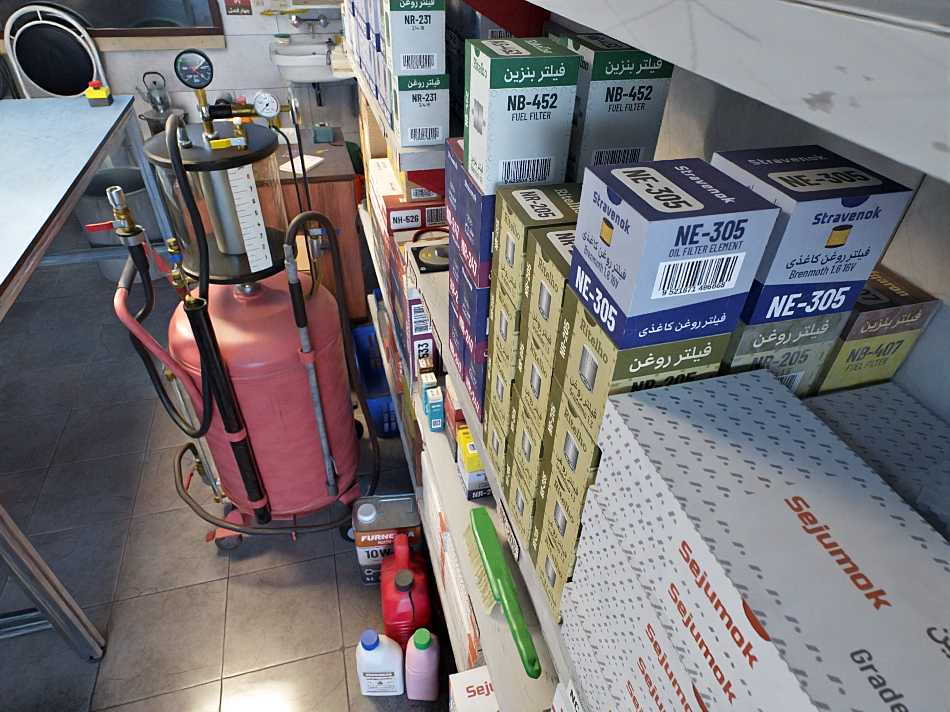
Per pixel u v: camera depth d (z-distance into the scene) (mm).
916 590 238
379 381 2323
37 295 2748
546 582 512
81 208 2623
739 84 196
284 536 1760
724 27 199
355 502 1556
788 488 278
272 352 1295
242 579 1647
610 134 510
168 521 1790
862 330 364
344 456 1636
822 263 315
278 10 3286
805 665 213
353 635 1531
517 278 464
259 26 3344
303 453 1495
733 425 310
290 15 3351
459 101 1073
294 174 1214
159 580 1637
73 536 1741
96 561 1679
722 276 301
